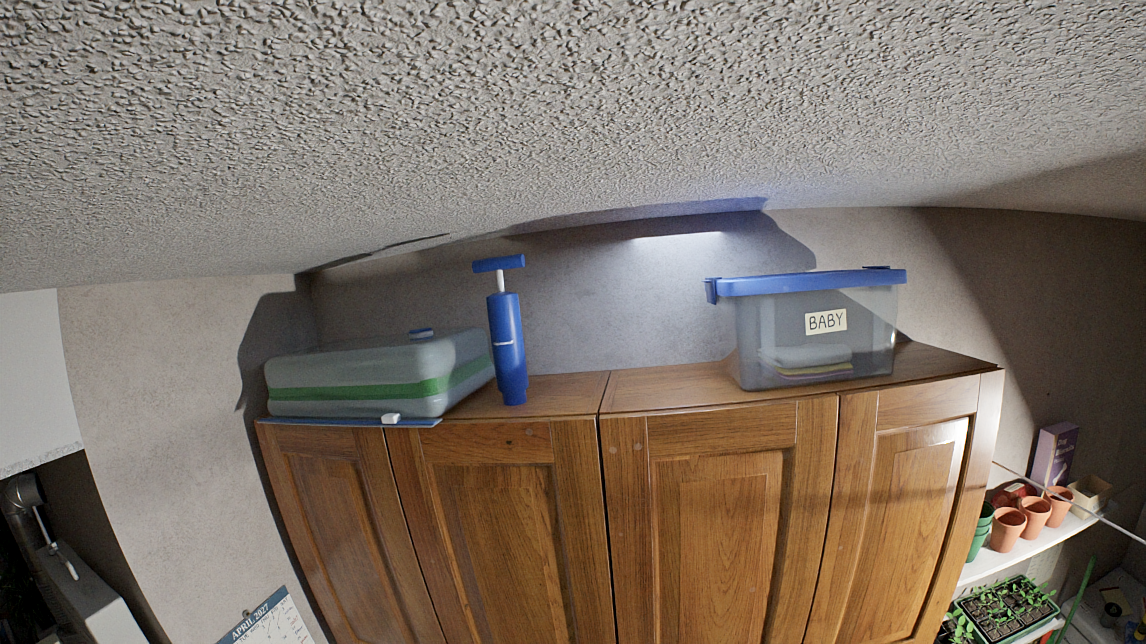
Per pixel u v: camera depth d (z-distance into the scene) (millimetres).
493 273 941
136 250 342
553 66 203
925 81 188
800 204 760
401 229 646
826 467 568
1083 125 164
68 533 520
